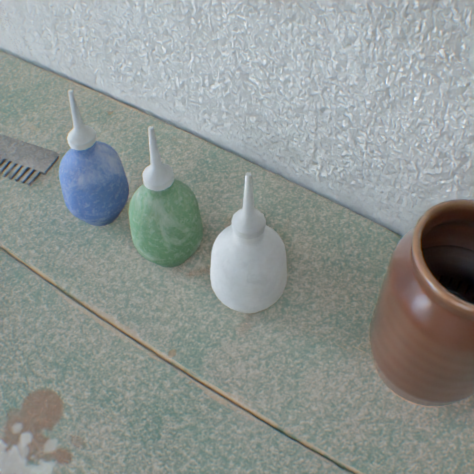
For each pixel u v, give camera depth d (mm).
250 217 402
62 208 540
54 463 402
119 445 411
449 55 373
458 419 414
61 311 477
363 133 470
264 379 440
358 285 486
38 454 406
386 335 391
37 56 670
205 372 444
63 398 432
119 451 408
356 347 453
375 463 398
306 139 514
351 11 396
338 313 471
